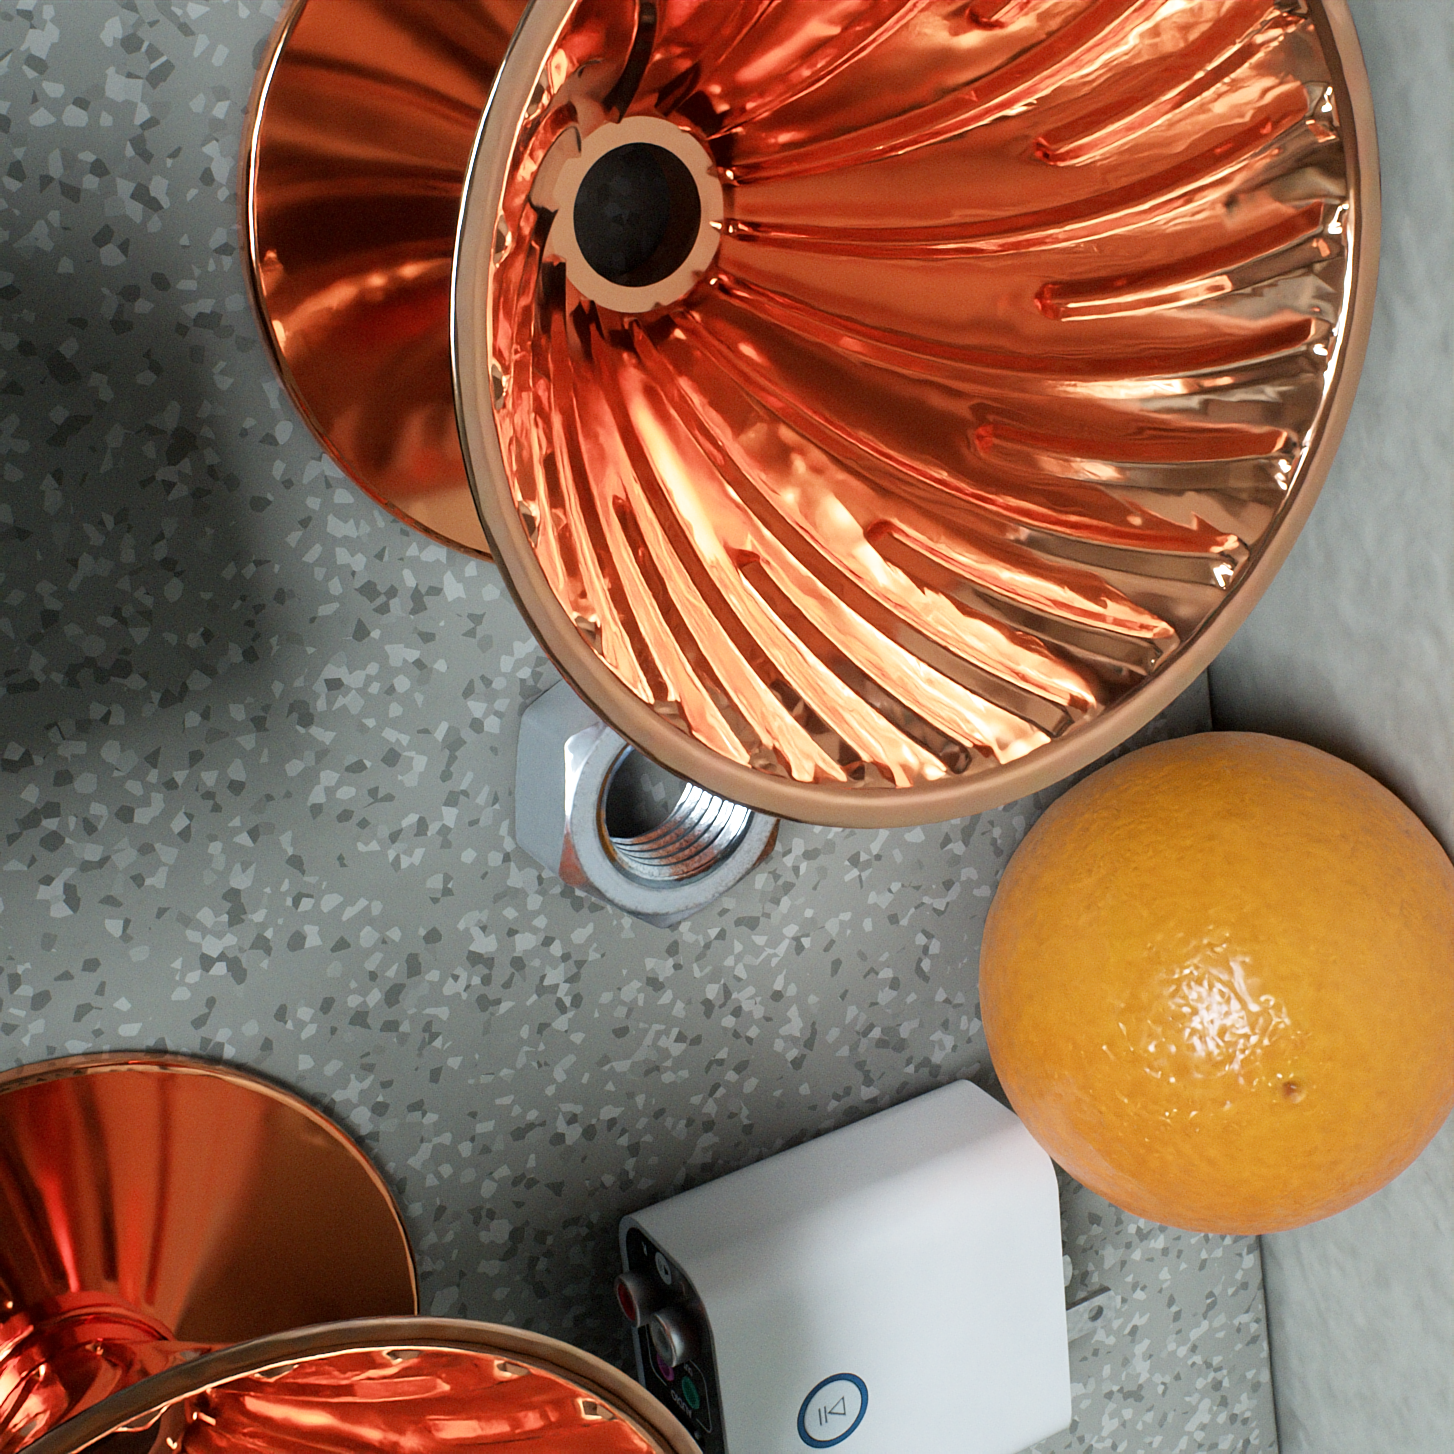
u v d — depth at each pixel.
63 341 0.296
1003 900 0.371
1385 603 0.373
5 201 0.287
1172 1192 0.355
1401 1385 0.443
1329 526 0.378
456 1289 0.365
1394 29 0.330
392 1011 0.346
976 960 0.401
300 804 0.329
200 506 0.310
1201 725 0.413
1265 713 0.409
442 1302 0.365
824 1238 0.363
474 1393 0.288
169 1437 0.334
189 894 0.325
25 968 0.316
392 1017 0.346
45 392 0.296
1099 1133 0.354
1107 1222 0.435
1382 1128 0.349
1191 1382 0.459
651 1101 0.374
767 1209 0.368
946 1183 0.374
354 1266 0.350
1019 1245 0.380
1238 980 0.341
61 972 0.318
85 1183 0.325
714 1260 0.358
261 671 0.321
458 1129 0.357
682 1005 0.372
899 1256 0.368
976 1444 0.388
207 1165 0.333
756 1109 0.386
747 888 0.373
